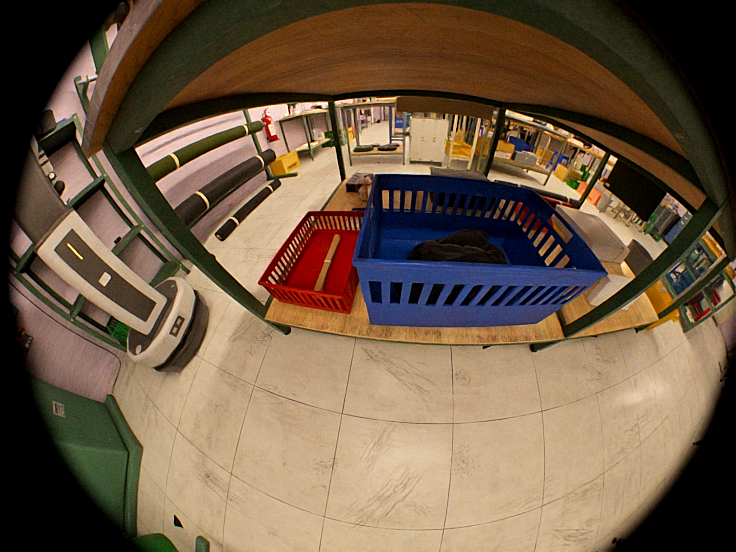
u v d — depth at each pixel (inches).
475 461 13.29
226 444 14.12
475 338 17.66
